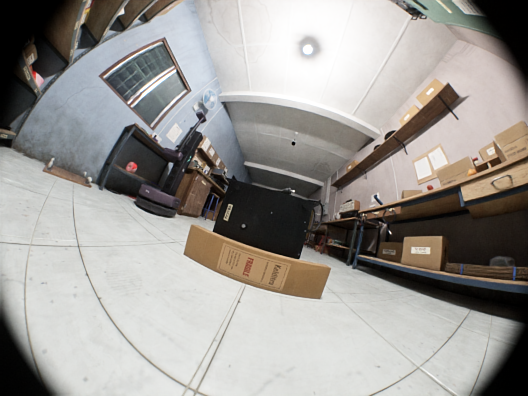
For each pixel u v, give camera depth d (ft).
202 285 0.976
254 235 1.788
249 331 0.567
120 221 1.106
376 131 5.311
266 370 0.258
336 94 4.767
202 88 4.797
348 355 0.303
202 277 1.131
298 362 0.318
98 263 0.308
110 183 2.198
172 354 0.187
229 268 1.419
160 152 3.966
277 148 12.781
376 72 2.277
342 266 4.017
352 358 0.266
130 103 1.825
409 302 0.737
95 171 1.476
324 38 1.933
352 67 2.761
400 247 2.437
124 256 0.620
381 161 5.305
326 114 6.079
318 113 6.267
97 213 0.744
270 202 1.911
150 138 2.784
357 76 3.079
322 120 7.225
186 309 0.560
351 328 0.599
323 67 3.475
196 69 3.557
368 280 2.215
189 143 3.674
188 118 5.201
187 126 5.437
